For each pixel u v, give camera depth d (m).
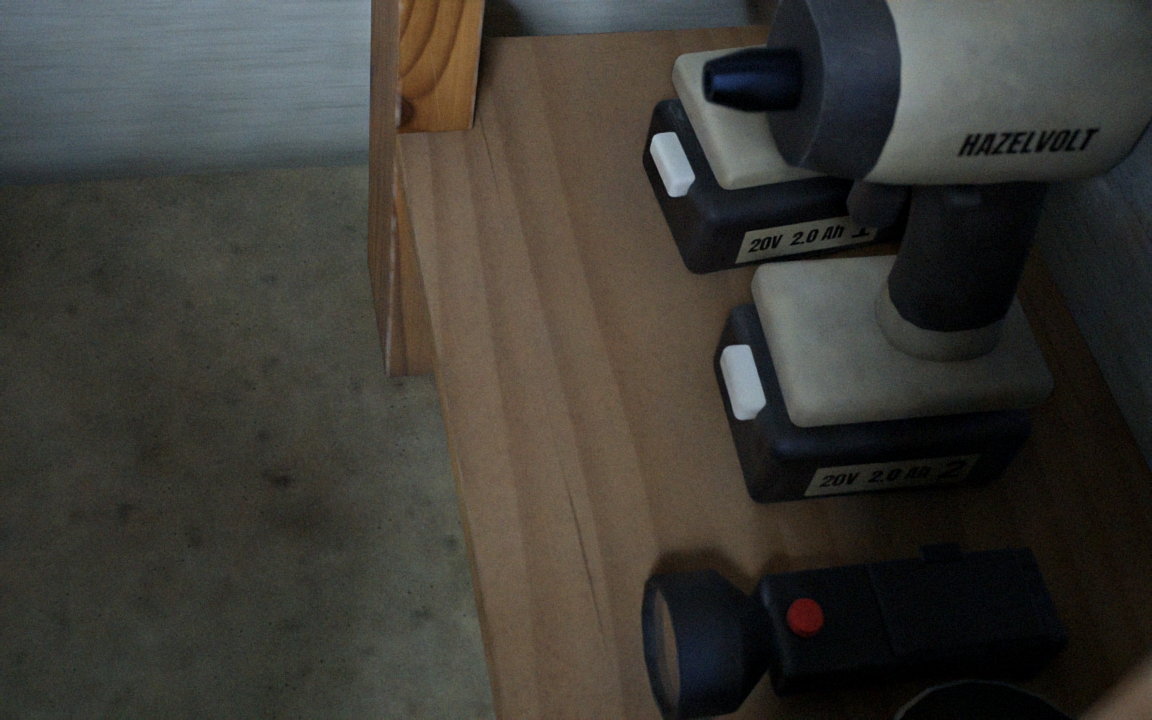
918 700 0.416
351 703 0.714
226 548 0.752
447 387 0.586
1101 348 0.741
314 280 0.863
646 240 0.649
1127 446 0.621
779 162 0.591
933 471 0.573
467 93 0.653
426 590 0.755
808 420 0.525
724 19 0.891
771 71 0.412
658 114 0.640
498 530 0.550
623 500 0.567
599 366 0.603
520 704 0.511
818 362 0.530
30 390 0.790
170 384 0.805
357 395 0.820
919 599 0.517
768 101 0.416
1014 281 0.512
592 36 0.723
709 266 0.632
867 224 0.479
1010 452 0.573
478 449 0.570
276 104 0.864
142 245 0.859
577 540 0.553
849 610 0.513
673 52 0.725
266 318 0.841
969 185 0.447
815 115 0.408
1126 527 0.596
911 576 0.522
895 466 0.563
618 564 0.550
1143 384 0.710
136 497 0.762
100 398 0.793
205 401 0.802
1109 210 0.724
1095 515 0.598
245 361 0.822
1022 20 0.406
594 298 0.624
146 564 0.741
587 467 0.573
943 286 0.505
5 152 0.847
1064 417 0.625
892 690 0.537
